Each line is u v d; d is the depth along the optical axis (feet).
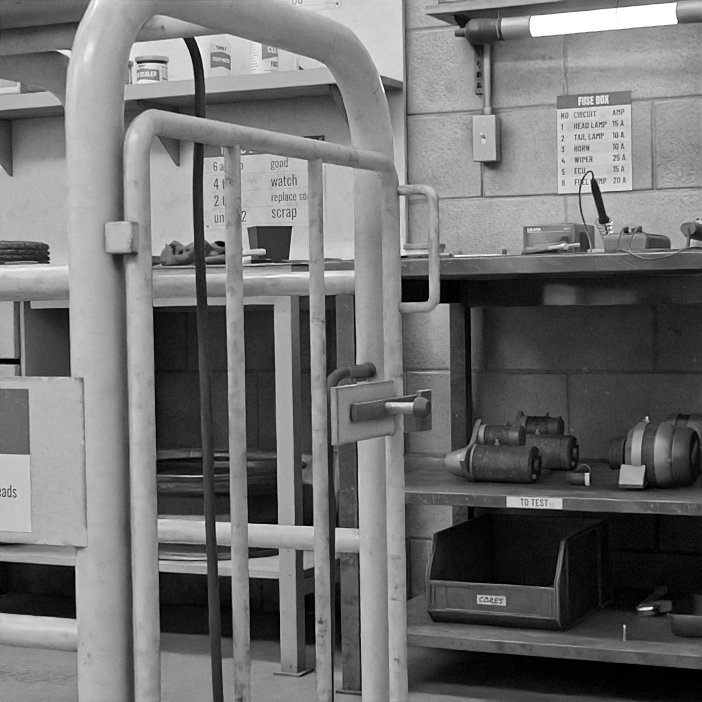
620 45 11.853
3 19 5.590
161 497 11.751
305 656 11.570
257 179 13.080
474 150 12.210
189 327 13.489
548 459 11.318
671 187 11.730
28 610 13.510
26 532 4.400
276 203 13.014
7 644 4.508
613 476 10.954
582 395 12.069
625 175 11.864
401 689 5.868
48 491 4.364
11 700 10.423
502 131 12.263
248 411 13.280
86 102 4.279
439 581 10.526
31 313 11.940
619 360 11.940
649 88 11.773
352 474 10.392
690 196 11.674
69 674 11.132
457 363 12.202
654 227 11.794
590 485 10.451
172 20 5.260
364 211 5.971
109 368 4.308
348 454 10.399
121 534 4.337
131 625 4.374
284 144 5.011
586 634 10.205
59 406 4.339
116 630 4.330
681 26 11.658
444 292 11.874
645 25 11.134
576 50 11.996
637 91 11.811
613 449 10.312
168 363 13.588
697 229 10.589
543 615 10.242
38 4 5.324
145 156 4.282
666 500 9.615
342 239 12.783
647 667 11.042
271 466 12.748
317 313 5.273
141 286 4.280
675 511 9.575
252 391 13.258
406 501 10.310
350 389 5.498
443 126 12.465
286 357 10.934
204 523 6.380
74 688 10.721
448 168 12.460
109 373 4.308
